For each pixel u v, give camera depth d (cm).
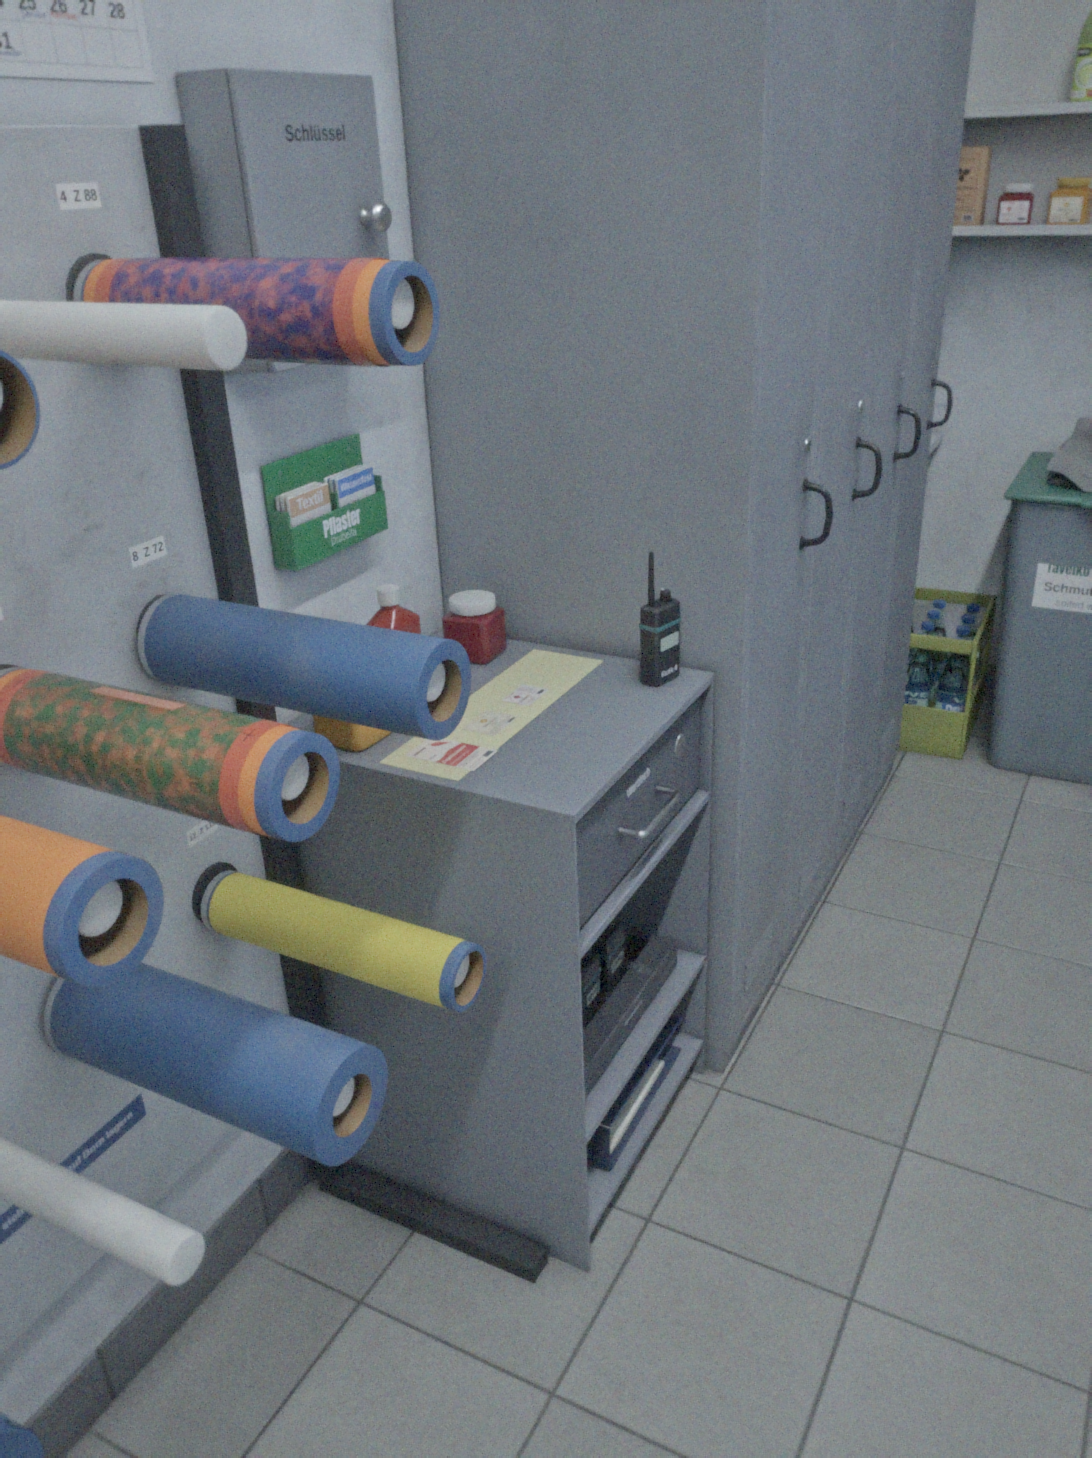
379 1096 117.5
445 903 147.6
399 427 167.7
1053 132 266.9
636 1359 152.2
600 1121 157.4
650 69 138.7
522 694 161.6
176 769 97.8
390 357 99.0
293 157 127.9
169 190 117.6
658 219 145.4
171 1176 148.2
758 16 131.1
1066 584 263.4
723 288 145.1
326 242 135.0
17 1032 122.5
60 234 110.3
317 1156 109.5
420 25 149.6
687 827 179.0
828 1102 191.8
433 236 160.7
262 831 96.7
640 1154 183.4
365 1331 157.4
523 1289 162.3
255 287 101.4
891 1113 189.1
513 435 167.4
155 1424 146.8
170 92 122.1
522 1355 153.4
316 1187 179.9
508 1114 158.5
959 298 290.8
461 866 143.6
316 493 149.2
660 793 160.0
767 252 143.8
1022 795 279.1
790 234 150.2
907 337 218.9
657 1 135.3
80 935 85.3
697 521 159.4
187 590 132.8
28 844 82.2
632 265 149.3
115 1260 145.9
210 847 143.8
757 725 176.2
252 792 94.5
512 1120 158.7
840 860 254.7
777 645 178.1
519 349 161.5
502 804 136.2
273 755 94.7
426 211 159.7
